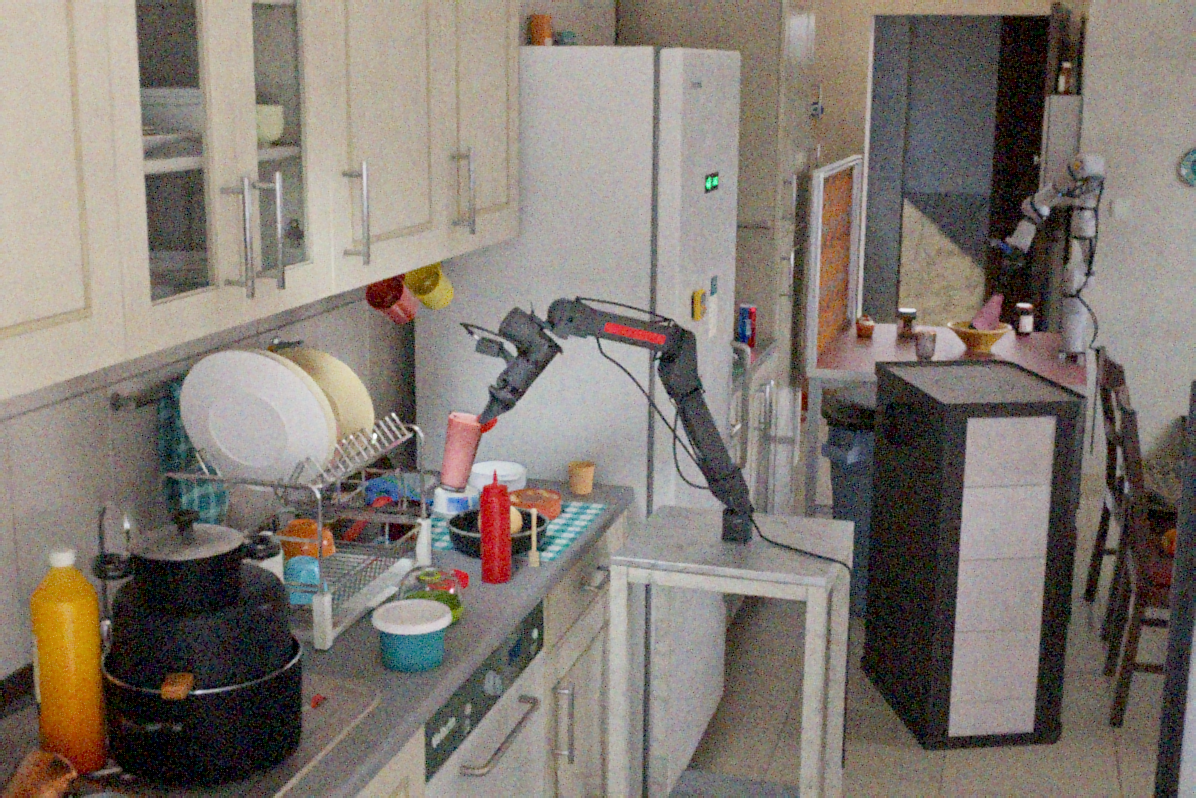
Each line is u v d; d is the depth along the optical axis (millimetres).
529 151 3410
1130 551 4563
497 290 3498
